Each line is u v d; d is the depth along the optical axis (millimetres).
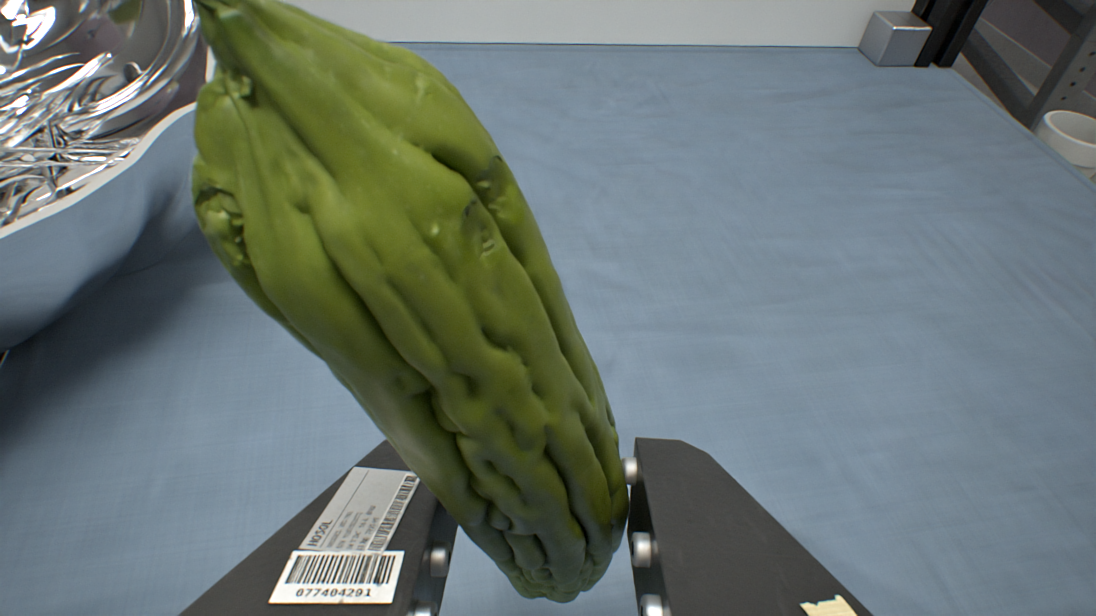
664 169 467
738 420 324
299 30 58
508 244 77
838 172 487
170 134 282
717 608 103
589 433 108
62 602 239
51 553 250
